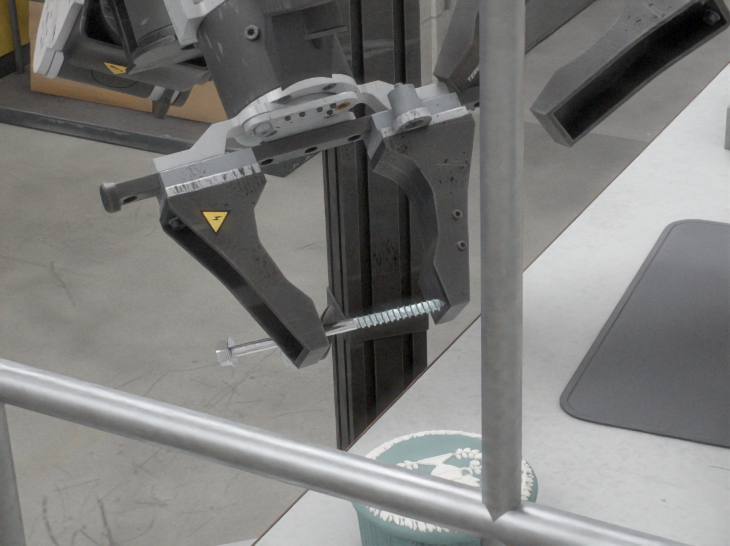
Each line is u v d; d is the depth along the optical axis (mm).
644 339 1220
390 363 1297
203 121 3654
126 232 3280
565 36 4176
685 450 1095
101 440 2626
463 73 742
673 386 1161
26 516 2453
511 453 339
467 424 1132
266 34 697
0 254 3215
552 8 4159
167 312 2987
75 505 2473
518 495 347
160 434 383
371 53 1183
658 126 3651
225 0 715
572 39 4155
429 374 1191
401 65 1203
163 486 2508
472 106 750
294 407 2691
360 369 1292
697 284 1291
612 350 1207
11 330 2949
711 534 1014
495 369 331
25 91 3862
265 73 705
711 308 1257
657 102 3772
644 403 1143
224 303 3009
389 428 1131
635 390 1158
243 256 688
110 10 861
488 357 331
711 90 1646
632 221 1396
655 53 715
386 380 1303
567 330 1239
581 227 1389
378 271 1260
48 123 3734
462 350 1219
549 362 1199
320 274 3094
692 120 1582
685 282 1294
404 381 1318
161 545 2379
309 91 708
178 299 3028
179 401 2720
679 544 334
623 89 714
